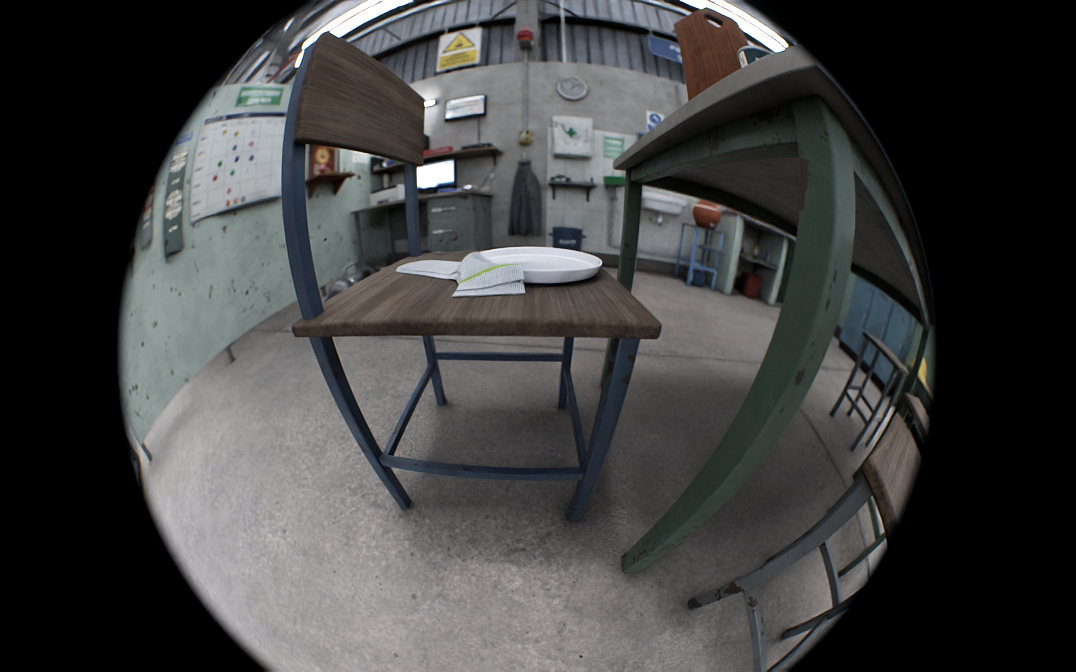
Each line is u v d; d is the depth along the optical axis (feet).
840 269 0.225
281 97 1.729
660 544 0.863
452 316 0.769
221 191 1.643
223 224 2.100
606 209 7.648
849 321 3.332
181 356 1.476
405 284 1.118
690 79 0.624
